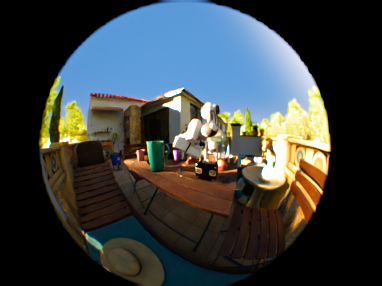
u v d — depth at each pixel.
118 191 0.612
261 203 0.720
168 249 0.258
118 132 3.484
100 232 0.172
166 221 0.732
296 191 0.140
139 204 0.952
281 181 0.337
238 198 0.881
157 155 0.502
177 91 2.480
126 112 3.321
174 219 0.770
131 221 0.396
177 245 0.430
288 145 0.385
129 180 1.582
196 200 0.266
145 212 0.797
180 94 2.573
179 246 0.419
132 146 1.152
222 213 0.192
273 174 0.485
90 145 0.659
